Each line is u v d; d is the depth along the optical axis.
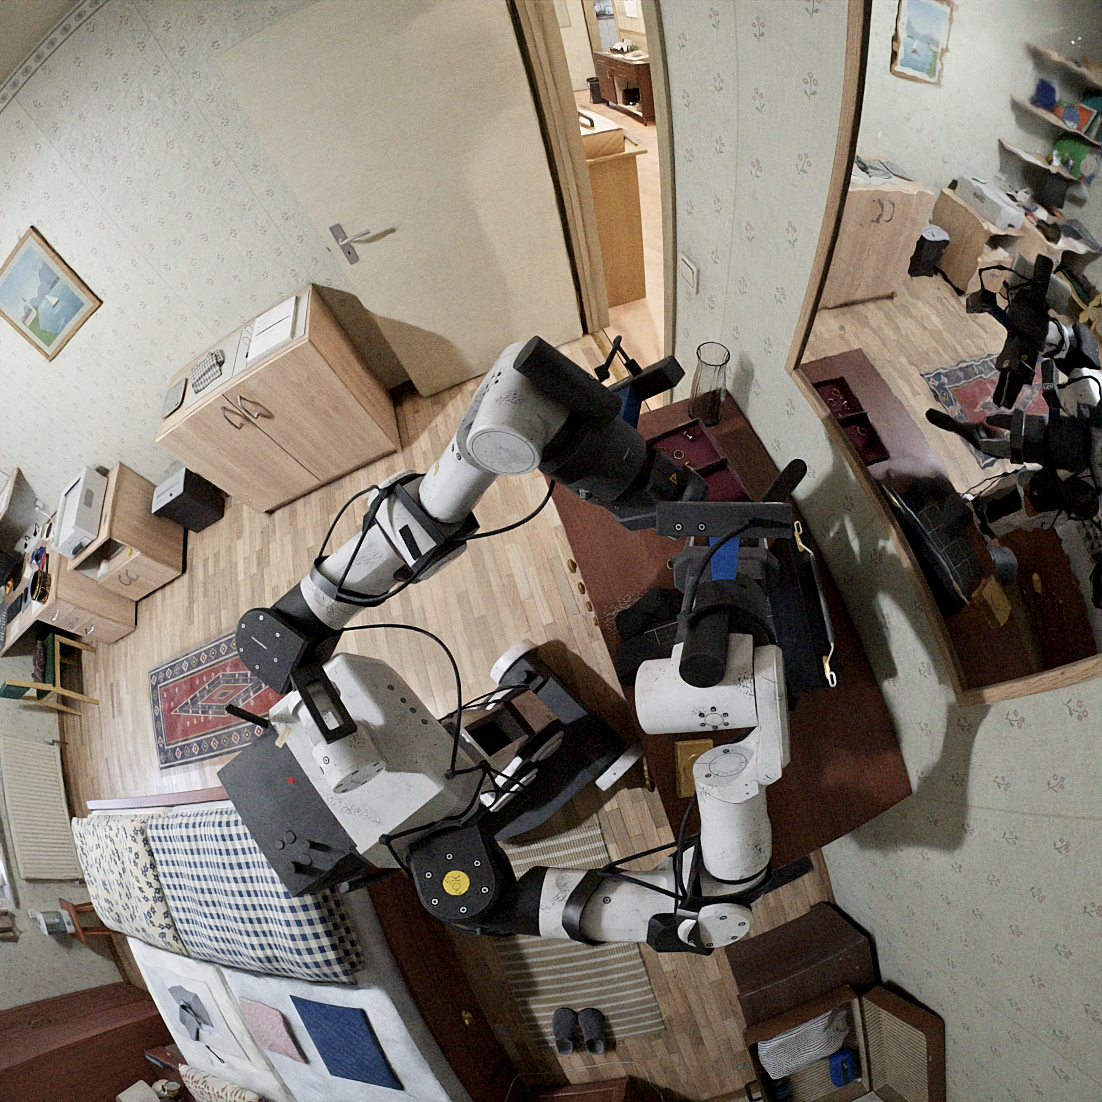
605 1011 1.246
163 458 2.081
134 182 0.821
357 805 0.485
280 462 1.984
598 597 0.940
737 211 0.646
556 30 0.877
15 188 0.435
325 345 1.648
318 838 0.459
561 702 1.563
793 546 0.717
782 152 0.447
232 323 1.634
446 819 0.509
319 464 2.105
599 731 1.495
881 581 0.690
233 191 1.115
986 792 0.440
